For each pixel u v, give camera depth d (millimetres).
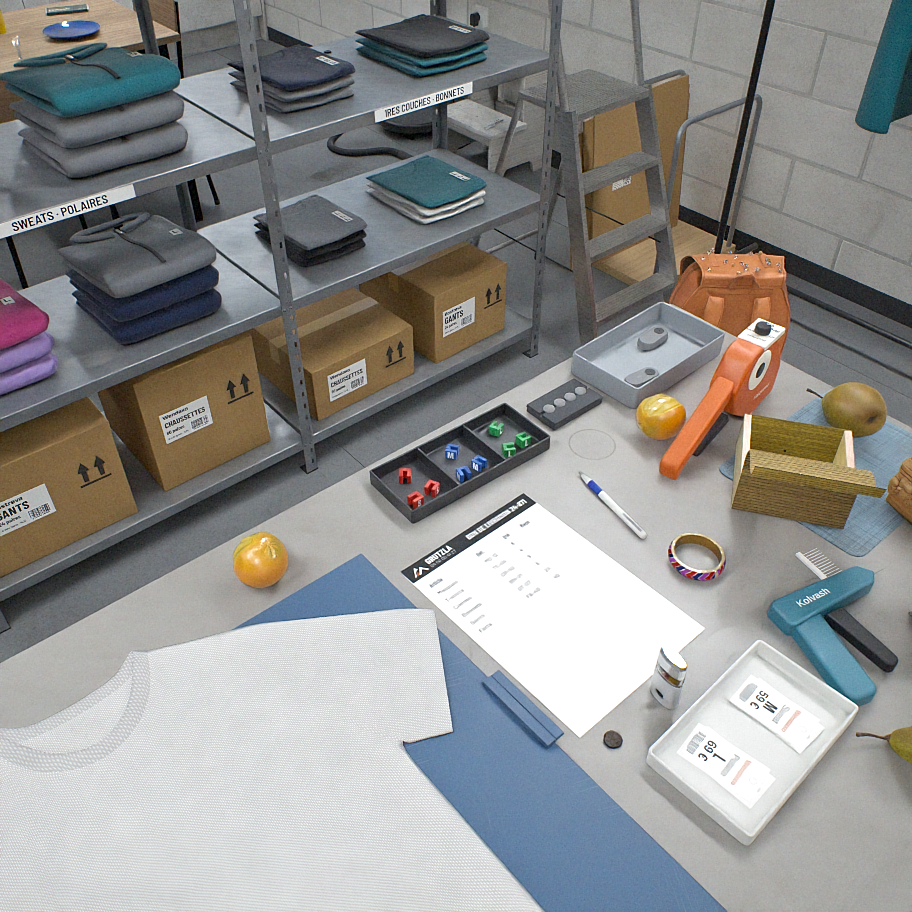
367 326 2586
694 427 1193
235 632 1003
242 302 2182
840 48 2858
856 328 3081
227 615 1031
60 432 2030
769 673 963
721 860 815
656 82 3176
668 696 920
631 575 1071
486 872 800
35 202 1707
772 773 876
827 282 3253
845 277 3189
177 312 2068
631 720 924
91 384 1945
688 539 1104
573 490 1184
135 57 1795
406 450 1247
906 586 1057
